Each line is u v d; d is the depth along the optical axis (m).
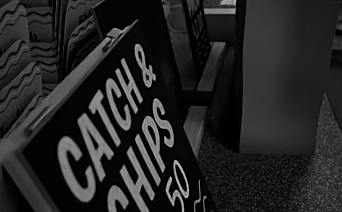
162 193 0.305
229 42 1.133
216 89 0.874
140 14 0.537
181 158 0.363
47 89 0.518
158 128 0.326
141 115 0.299
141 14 0.541
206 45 0.967
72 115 0.213
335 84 1.130
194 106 0.756
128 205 0.250
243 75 0.583
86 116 0.226
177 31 1.232
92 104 0.235
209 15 1.097
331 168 0.612
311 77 0.580
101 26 0.417
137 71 0.310
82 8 0.518
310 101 0.603
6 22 0.328
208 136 0.711
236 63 0.784
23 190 0.183
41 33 0.491
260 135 0.643
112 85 0.265
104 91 0.253
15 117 0.358
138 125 0.290
